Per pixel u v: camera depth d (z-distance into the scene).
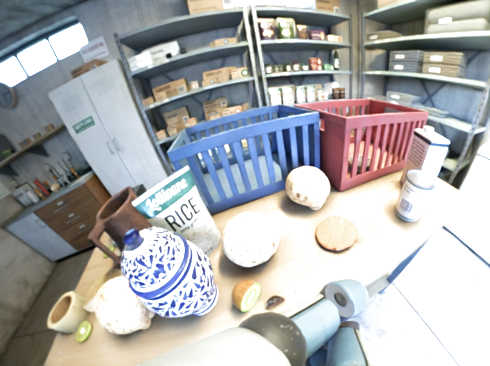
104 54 0.897
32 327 0.611
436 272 0.940
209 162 0.376
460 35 0.584
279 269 0.316
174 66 1.212
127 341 0.194
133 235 0.151
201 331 0.225
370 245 0.328
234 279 0.306
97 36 0.769
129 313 0.186
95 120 0.968
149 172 1.502
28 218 0.840
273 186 0.494
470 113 1.013
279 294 0.275
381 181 0.500
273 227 0.307
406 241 0.317
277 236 0.310
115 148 1.199
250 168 0.648
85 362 0.144
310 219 0.411
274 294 0.276
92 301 0.226
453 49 0.871
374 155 0.443
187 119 1.540
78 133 0.931
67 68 0.770
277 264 0.325
